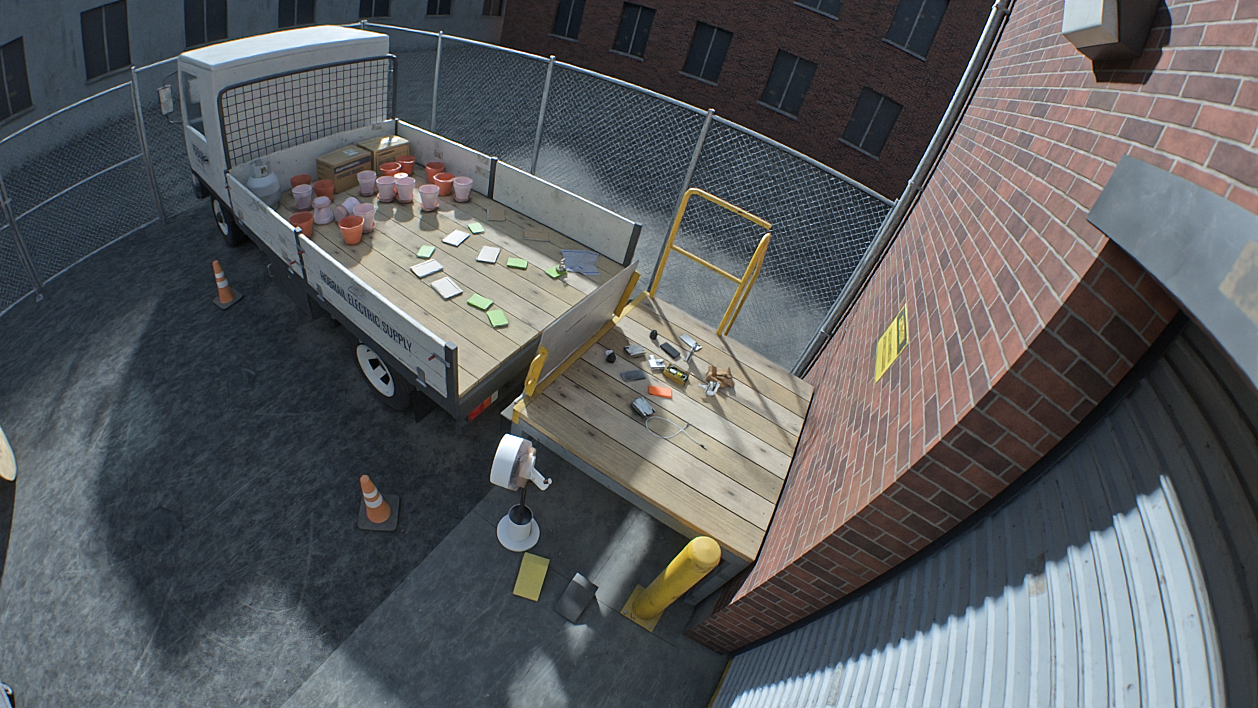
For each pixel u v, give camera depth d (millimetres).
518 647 2258
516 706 2001
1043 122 1079
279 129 3082
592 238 3791
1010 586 844
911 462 1185
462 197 3921
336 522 2461
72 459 1810
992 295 1135
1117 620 459
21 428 1635
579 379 2724
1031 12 1368
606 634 2440
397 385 2853
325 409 3018
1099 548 609
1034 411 888
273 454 2619
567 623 2437
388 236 3312
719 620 2212
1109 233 608
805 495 2038
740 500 2357
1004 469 1004
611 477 2319
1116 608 479
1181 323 555
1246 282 222
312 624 1964
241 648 1682
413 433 3112
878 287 2857
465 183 3955
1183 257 370
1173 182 406
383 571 2347
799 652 1745
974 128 1960
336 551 2330
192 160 3434
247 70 2566
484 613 2353
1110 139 649
